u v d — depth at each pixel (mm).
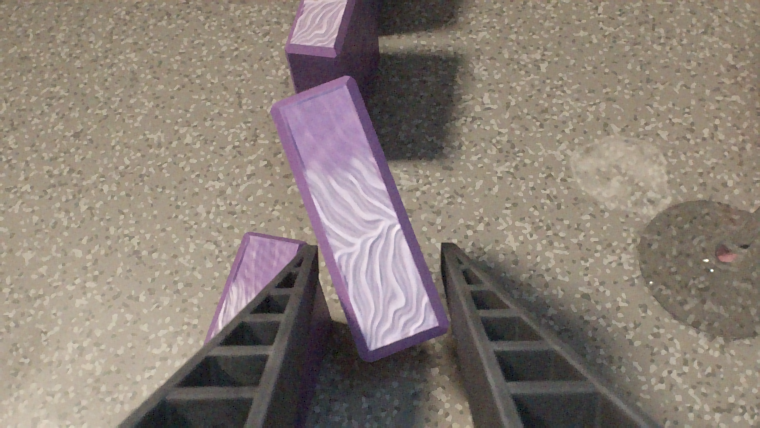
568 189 329
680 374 280
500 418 101
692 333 289
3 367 300
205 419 109
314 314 260
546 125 350
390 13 399
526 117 353
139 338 303
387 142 351
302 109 177
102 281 319
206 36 399
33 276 323
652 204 322
